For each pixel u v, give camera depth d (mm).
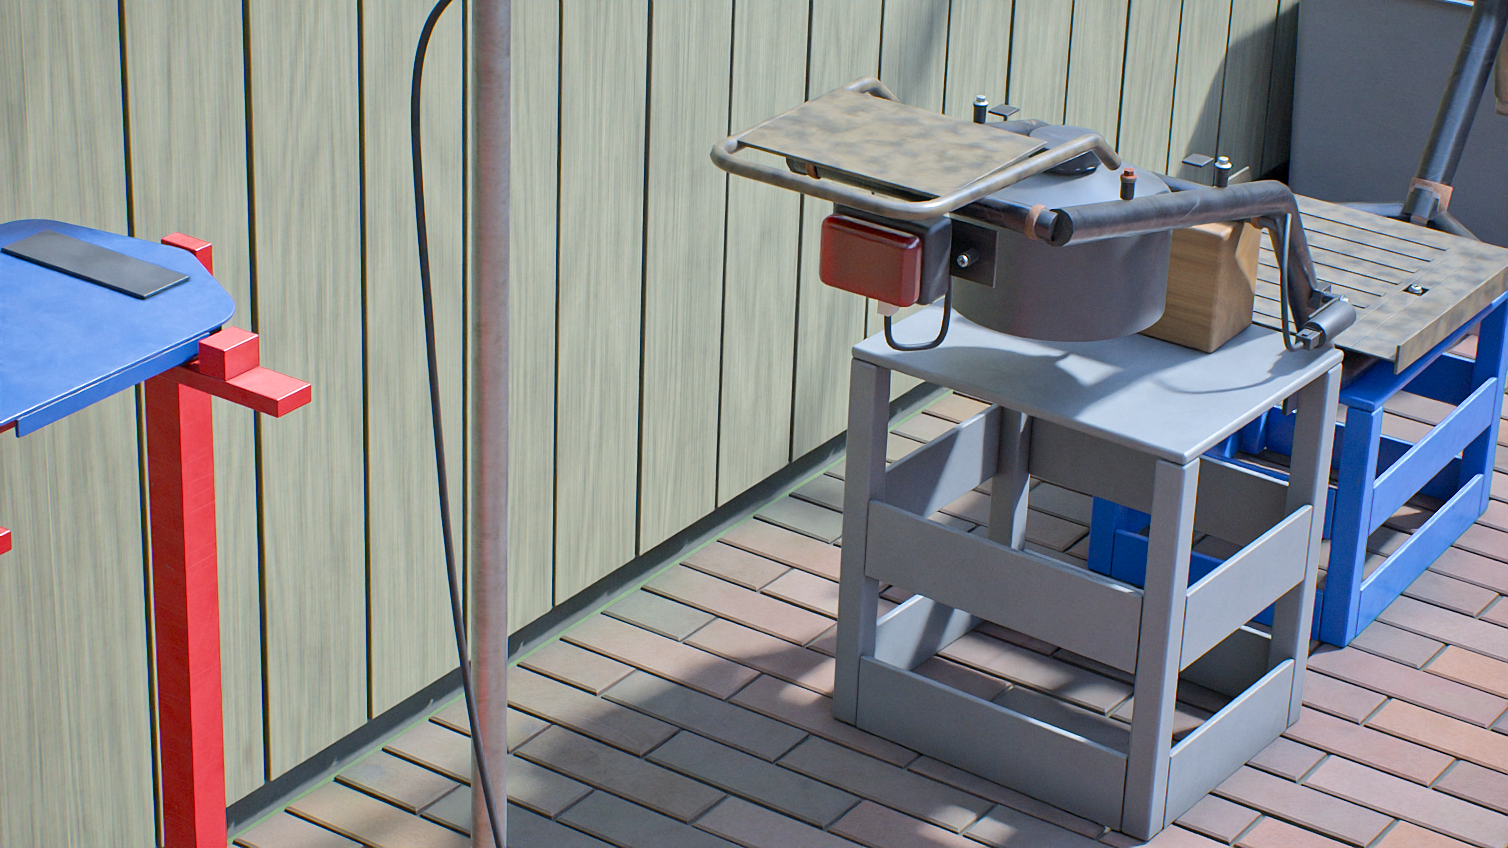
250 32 2851
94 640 2895
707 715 3362
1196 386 3137
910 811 3213
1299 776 3298
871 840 3164
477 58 2417
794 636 3514
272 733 3140
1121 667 3124
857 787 3248
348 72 2972
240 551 3029
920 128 2801
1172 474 3019
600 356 3429
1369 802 3258
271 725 3135
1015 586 3168
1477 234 4452
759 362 3692
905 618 3413
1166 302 3210
